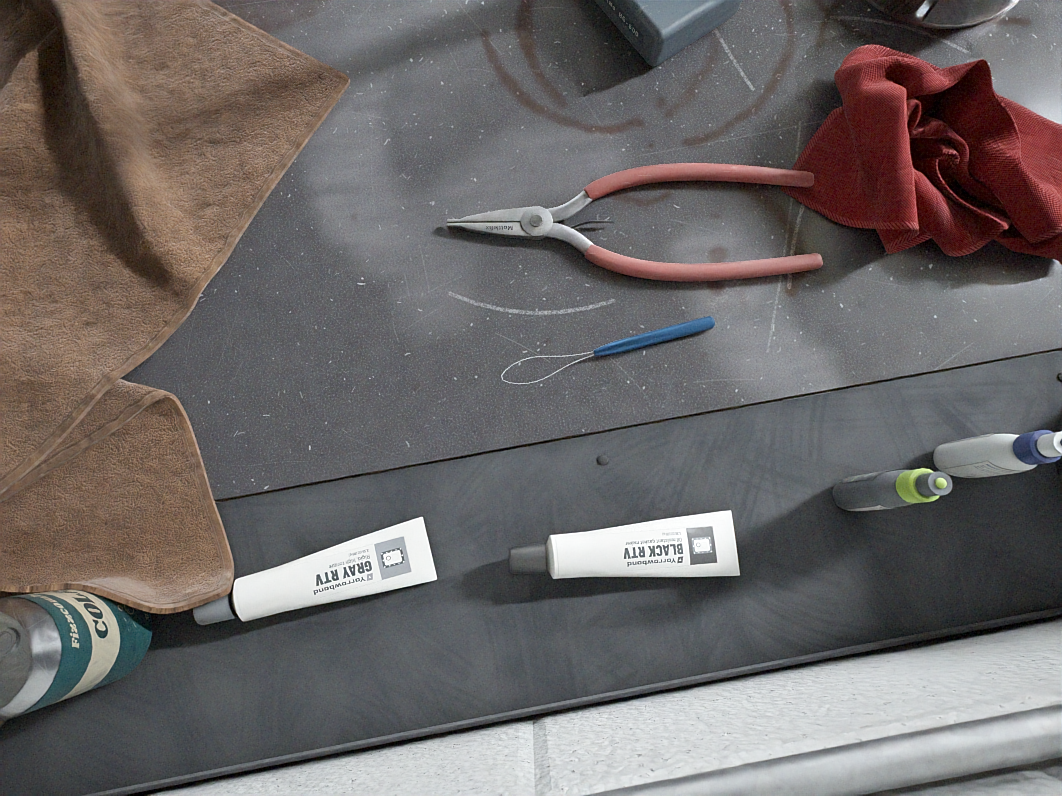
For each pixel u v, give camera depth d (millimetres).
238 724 474
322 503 505
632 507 503
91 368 514
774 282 536
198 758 470
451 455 509
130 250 538
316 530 501
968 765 259
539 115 568
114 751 471
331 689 478
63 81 568
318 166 560
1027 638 450
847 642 482
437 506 504
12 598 390
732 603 488
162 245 526
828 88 571
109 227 544
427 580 488
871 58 551
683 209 549
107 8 586
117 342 524
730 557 489
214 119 565
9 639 375
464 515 503
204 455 511
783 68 576
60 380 509
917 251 540
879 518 500
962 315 529
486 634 485
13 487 499
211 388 521
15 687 369
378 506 505
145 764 469
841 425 515
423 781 385
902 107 496
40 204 549
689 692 465
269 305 535
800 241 543
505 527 501
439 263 541
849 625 485
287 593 466
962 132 524
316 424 515
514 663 481
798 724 365
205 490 501
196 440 513
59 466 506
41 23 585
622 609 488
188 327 532
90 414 509
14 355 509
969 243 523
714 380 520
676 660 481
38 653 374
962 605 487
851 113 520
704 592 490
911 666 433
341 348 527
